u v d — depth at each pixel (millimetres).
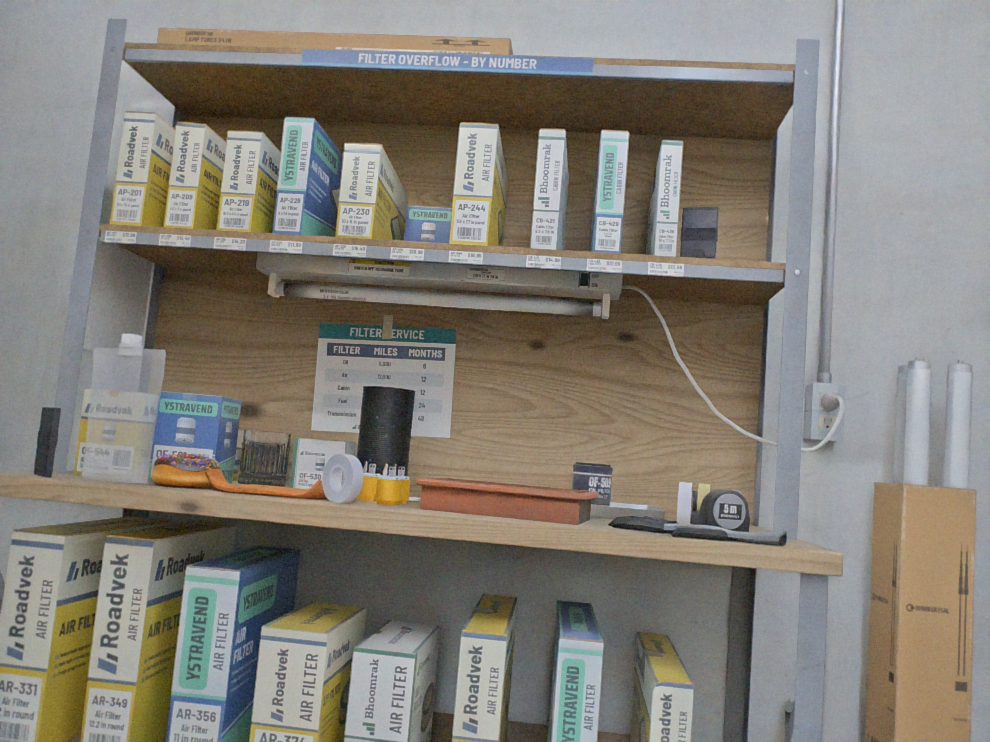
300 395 1662
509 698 1443
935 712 1342
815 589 1097
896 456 1468
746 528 1263
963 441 1389
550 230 1362
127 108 1776
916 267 1580
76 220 1759
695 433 1579
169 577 1284
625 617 1561
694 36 1672
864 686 1507
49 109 1794
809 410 1537
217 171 1499
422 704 1249
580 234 1643
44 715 1212
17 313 1749
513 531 1124
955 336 1559
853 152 1615
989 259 1568
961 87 1609
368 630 1604
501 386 1625
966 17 1623
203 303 1704
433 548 1610
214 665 1189
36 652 1215
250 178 1419
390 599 1607
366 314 1667
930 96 1613
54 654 1225
